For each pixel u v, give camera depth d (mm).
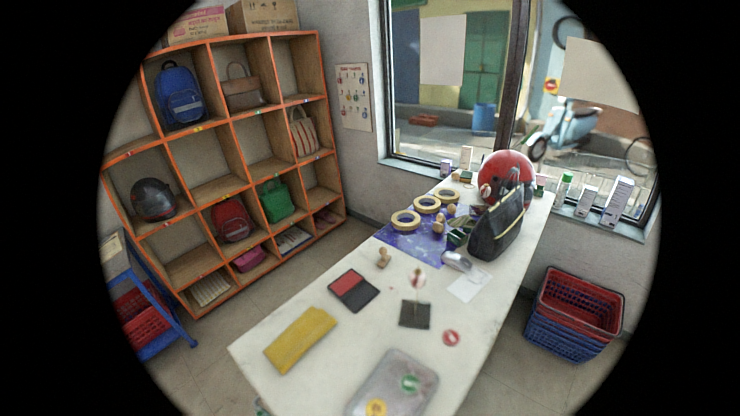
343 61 1763
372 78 1677
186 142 1554
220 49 1498
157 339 1366
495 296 749
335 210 2619
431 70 1517
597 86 999
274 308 1767
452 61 1405
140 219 1367
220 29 1214
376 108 1800
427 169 1823
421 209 1144
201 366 1388
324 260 2164
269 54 1463
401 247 963
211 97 1432
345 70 1776
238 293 1894
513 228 868
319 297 789
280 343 647
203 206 1462
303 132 1970
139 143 1173
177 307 1776
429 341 646
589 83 1018
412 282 653
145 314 1286
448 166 1645
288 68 1928
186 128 1306
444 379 560
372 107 1804
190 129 1265
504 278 804
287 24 1491
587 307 1317
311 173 2488
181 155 1556
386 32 1556
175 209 1385
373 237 1027
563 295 1405
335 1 1538
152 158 1419
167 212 1325
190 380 1303
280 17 1435
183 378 1307
